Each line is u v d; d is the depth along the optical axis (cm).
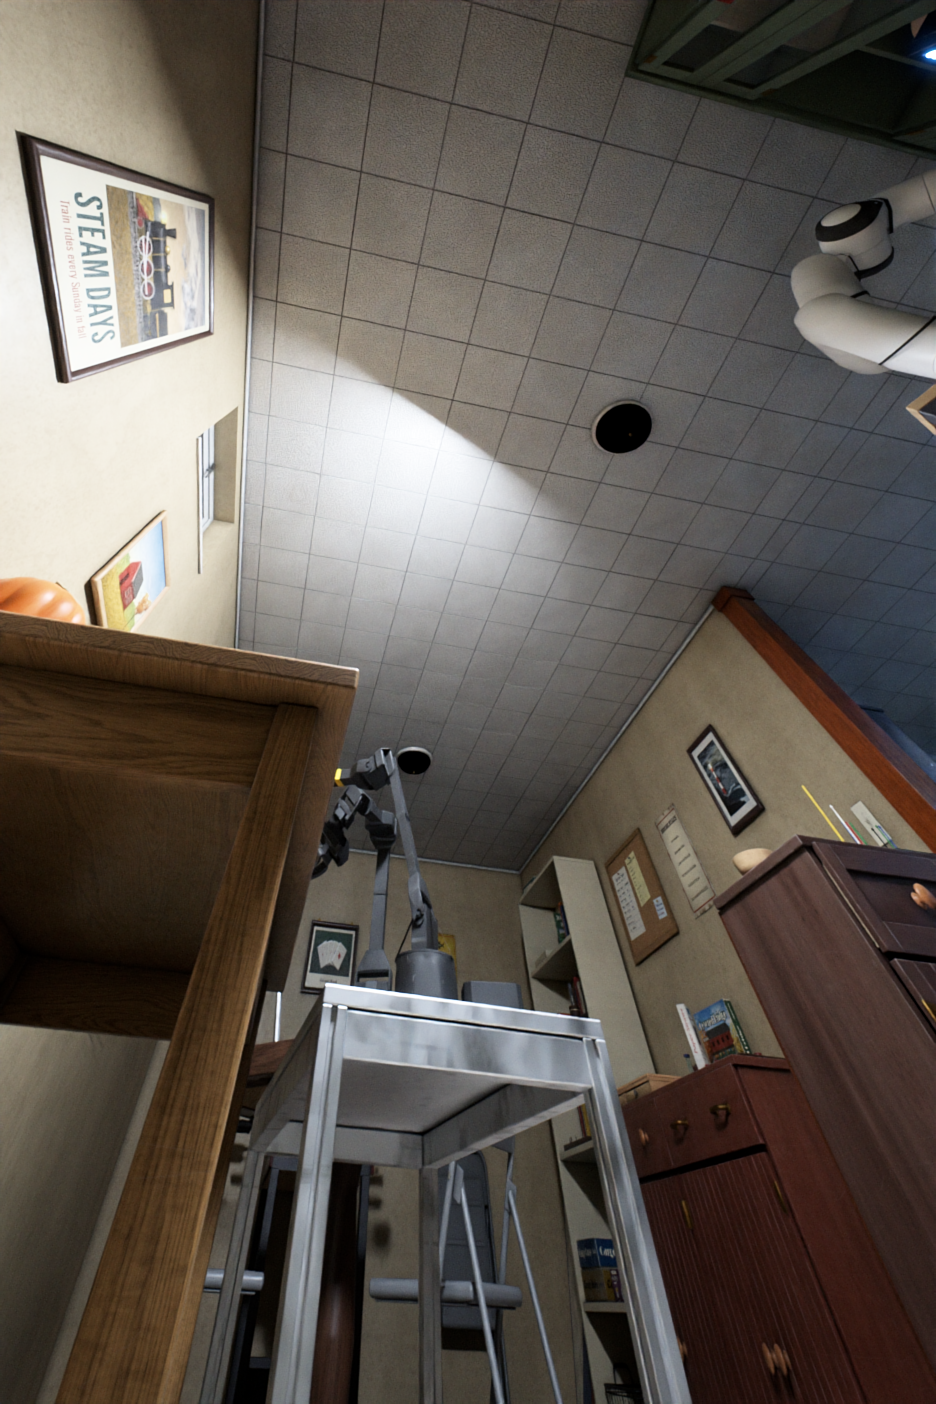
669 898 231.9
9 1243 135.4
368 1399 199.6
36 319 76.9
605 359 182.5
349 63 141.4
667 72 129.6
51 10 68.2
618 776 289.9
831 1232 122.5
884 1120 69.8
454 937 344.6
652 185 154.2
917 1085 67.0
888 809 151.5
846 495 208.7
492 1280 224.9
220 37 116.7
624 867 266.8
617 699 281.4
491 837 366.4
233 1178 239.3
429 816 353.7
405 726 300.3
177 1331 21.8
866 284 166.8
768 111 136.5
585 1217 219.2
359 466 208.8
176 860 71.7
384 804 347.4
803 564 228.1
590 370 185.0
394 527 224.4
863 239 89.6
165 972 95.6
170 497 141.8
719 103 143.4
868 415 190.4
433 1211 83.9
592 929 263.2
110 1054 192.4
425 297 173.2
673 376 185.0
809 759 179.0
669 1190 159.6
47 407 83.4
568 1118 244.7
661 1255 157.7
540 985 289.5
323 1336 115.6
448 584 240.9
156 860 71.9
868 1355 108.3
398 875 372.3
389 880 368.1
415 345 182.0
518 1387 208.1
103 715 47.5
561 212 158.8
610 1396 184.2
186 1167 25.4
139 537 123.6
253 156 152.2
